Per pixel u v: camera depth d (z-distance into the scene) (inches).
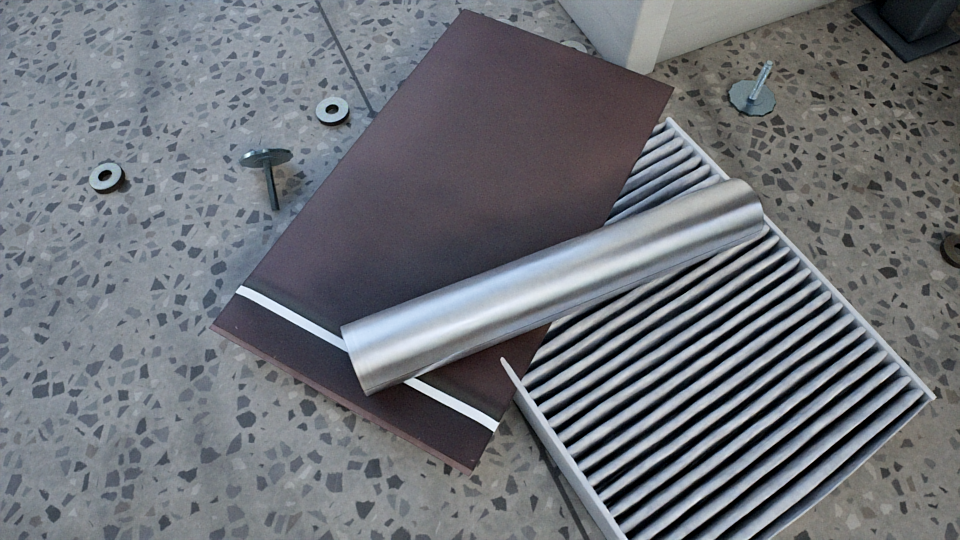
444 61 18.39
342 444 14.38
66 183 17.83
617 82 18.03
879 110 19.09
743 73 19.77
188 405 14.79
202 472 14.07
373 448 14.34
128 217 17.27
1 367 15.20
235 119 18.90
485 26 19.12
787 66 19.93
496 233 15.61
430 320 12.82
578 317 15.15
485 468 14.14
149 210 17.38
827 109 19.09
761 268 15.31
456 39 18.85
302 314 14.61
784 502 12.72
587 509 13.65
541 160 16.66
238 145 18.43
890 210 17.36
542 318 13.48
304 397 14.90
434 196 16.12
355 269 15.14
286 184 17.77
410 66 19.88
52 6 21.47
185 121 18.88
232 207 17.41
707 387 14.55
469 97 17.68
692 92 19.38
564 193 16.18
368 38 20.49
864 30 20.77
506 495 13.86
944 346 15.44
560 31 20.62
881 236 16.96
